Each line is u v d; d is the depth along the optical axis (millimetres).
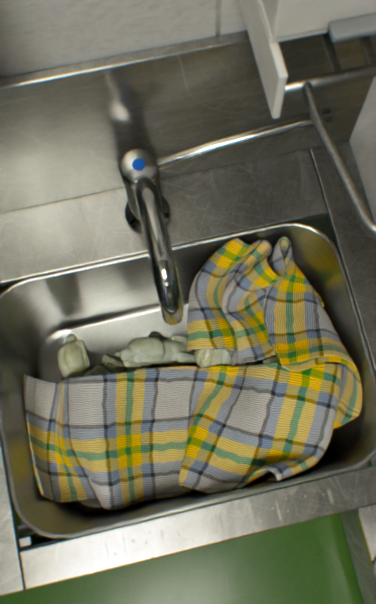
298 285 766
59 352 781
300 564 1450
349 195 395
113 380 713
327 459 765
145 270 734
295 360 698
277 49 420
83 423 700
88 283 731
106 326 823
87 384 704
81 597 1430
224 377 752
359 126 737
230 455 717
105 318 824
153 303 821
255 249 734
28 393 743
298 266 787
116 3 482
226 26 532
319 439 693
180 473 708
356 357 706
